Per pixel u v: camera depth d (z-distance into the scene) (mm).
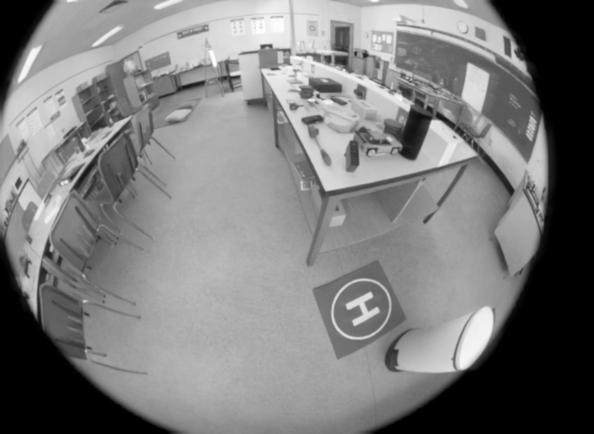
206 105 3436
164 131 2692
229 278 960
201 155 1995
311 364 514
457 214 1022
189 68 4709
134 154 1099
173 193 1548
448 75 2016
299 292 873
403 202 787
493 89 872
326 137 678
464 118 1873
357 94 968
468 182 1275
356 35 4706
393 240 1030
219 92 4167
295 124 774
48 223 393
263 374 481
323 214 598
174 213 1365
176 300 815
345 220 962
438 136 471
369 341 546
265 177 1638
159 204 1446
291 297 854
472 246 720
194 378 403
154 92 3666
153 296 806
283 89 1239
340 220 906
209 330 689
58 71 1249
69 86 1911
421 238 978
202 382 390
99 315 524
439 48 1907
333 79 1314
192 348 577
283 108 936
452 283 601
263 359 561
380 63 4342
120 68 3954
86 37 1384
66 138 1990
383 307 689
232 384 412
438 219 1054
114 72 3700
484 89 1124
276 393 368
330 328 669
